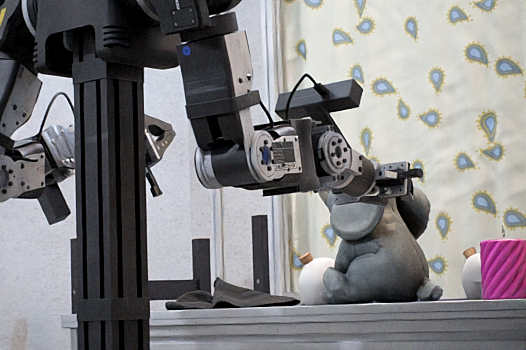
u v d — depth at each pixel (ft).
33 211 13.374
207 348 6.671
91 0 5.048
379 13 8.495
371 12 8.514
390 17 8.445
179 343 6.804
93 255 5.104
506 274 6.526
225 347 6.594
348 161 5.666
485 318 5.654
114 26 5.144
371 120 8.444
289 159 5.148
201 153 5.000
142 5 4.980
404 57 8.365
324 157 5.539
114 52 4.974
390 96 8.404
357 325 6.081
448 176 8.079
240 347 6.530
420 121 8.241
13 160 5.456
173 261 14.806
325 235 8.672
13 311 13.065
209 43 4.870
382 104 8.430
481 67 8.005
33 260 13.314
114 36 4.972
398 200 6.972
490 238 7.888
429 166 8.167
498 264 6.535
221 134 5.036
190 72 4.929
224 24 4.892
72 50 5.271
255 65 14.561
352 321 6.104
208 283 13.451
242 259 14.519
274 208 8.770
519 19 7.871
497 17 7.921
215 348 6.636
